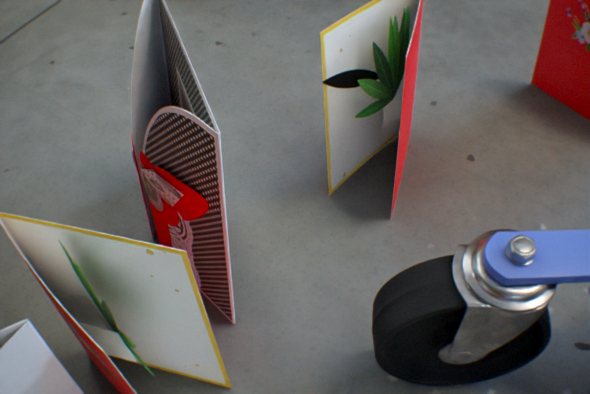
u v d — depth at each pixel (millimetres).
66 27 817
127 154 629
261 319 488
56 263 373
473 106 642
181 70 434
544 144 597
